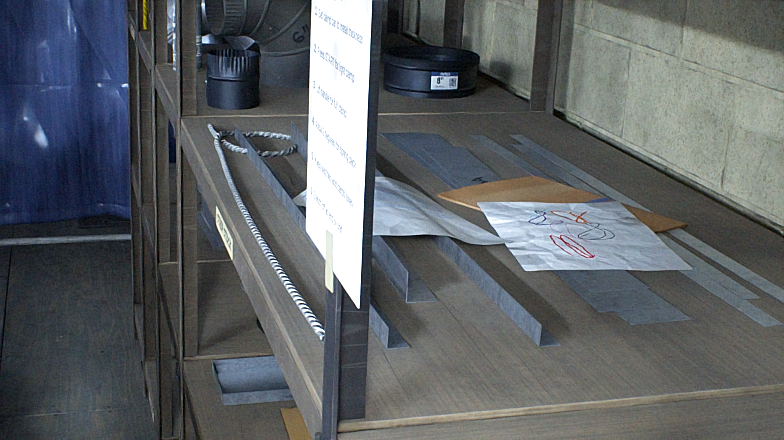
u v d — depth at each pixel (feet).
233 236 4.948
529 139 6.813
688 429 3.318
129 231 16.135
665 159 6.527
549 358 3.759
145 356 11.194
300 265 4.509
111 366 11.873
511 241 4.844
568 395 3.498
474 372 3.627
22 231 15.912
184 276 7.329
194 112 7.030
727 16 5.867
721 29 5.927
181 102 6.989
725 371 3.724
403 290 4.191
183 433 7.541
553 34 7.497
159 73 8.317
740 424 3.364
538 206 5.393
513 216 5.210
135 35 10.588
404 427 3.249
